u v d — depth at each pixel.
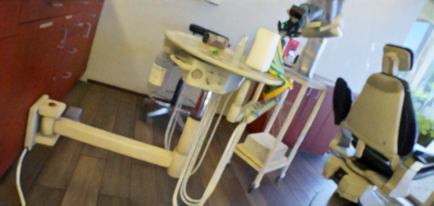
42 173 1.120
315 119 2.601
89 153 1.406
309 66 1.601
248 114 0.932
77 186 1.142
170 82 2.562
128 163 1.474
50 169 1.165
